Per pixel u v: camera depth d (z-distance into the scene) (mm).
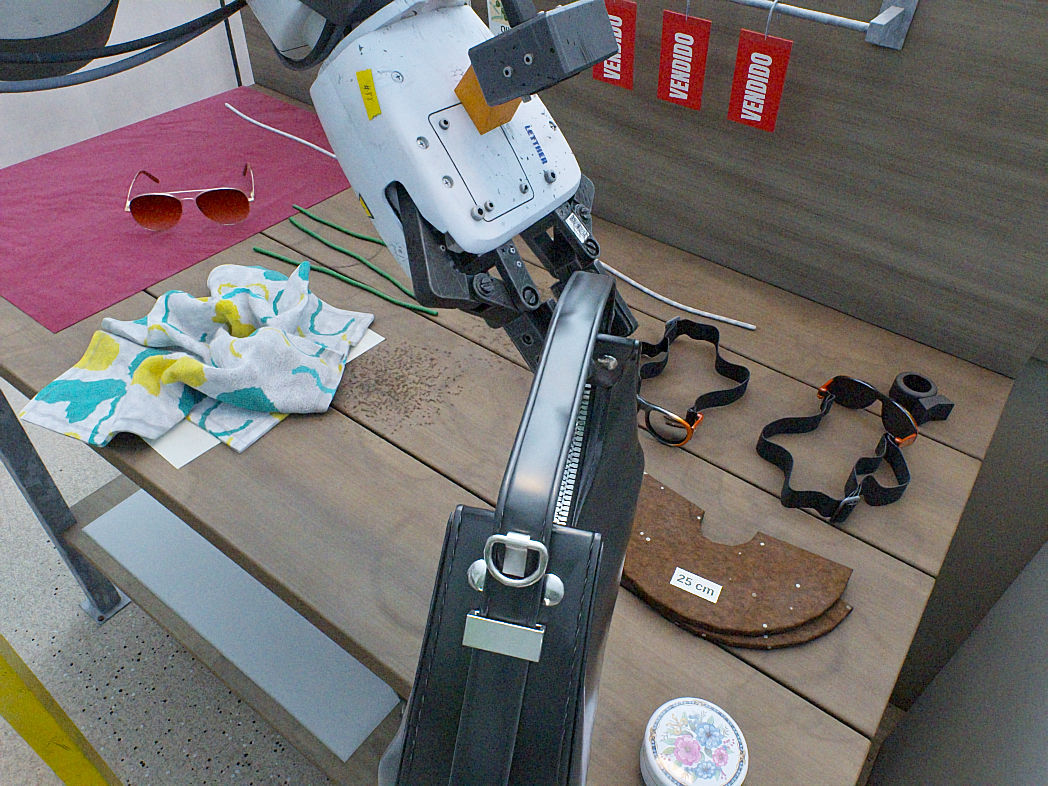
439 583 244
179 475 646
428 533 612
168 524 1288
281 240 921
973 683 918
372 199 328
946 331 797
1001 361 780
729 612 552
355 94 308
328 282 861
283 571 581
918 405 722
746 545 596
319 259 894
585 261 376
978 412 744
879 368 788
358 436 687
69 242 897
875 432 718
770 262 876
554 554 239
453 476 657
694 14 778
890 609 577
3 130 2287
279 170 1049
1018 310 744
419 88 313
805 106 761
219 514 618
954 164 709
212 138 1112
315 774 1234
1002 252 725
